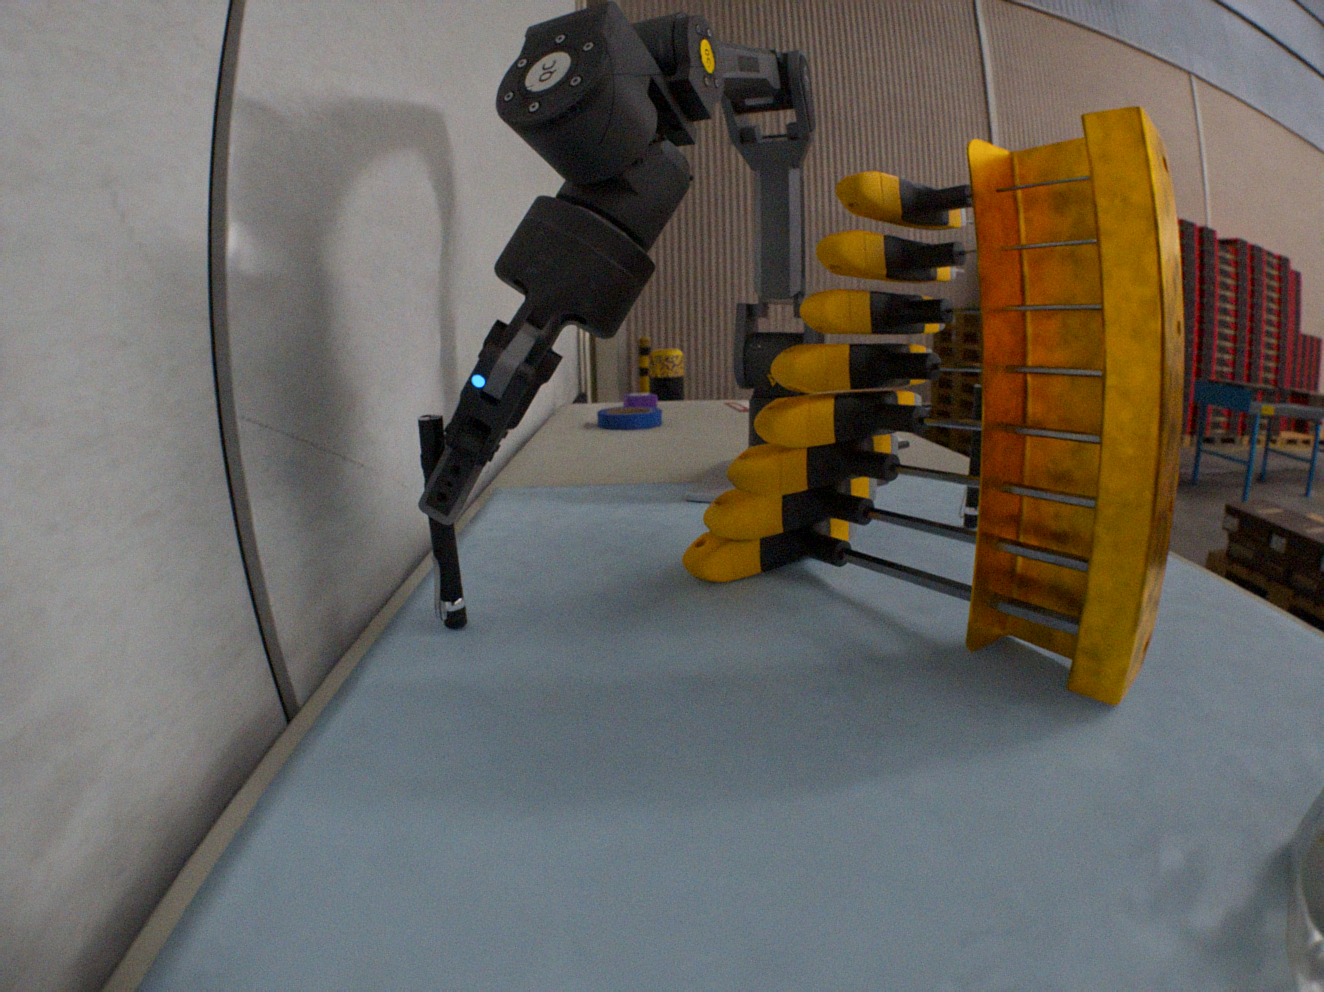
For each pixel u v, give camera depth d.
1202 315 5.169
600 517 0.547
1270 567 1.790
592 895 0.161
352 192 0.349
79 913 0.100
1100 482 0.219
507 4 0.744
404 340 0.467
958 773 0.204
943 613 0.339
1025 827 0.169
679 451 0.833
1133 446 0.204
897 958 0.129
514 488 0.653
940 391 5.184
